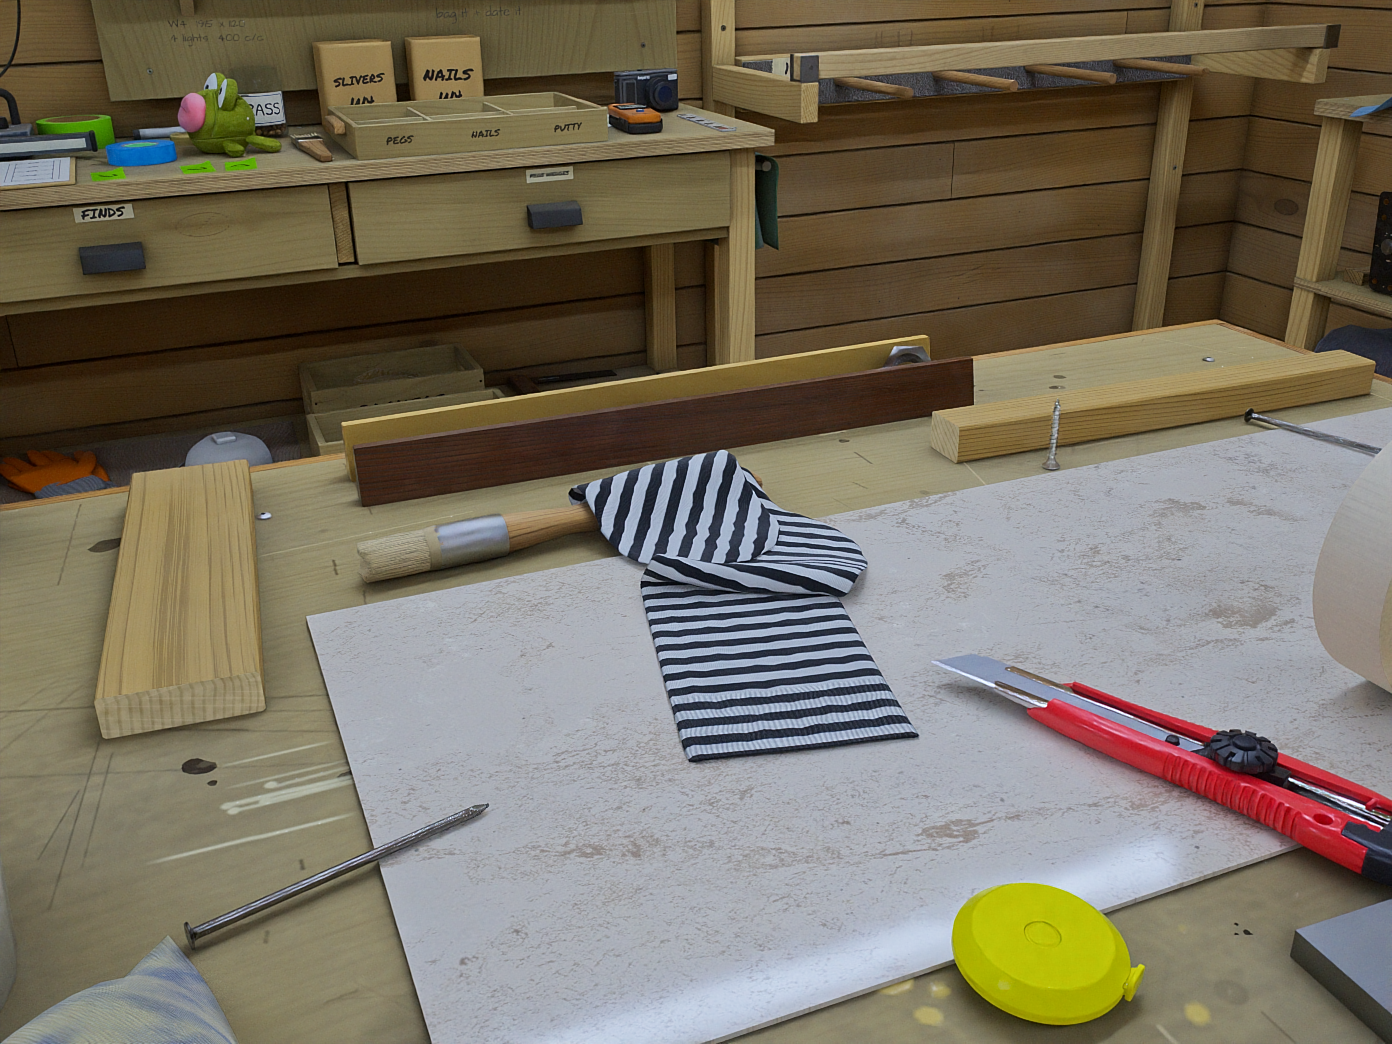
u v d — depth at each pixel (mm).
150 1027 314
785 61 2307
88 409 2161
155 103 2030
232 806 460
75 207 1667
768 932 394
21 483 1956
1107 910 402
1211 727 489
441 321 2332
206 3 1950
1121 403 765
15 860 436
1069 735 479
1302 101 2710
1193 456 736
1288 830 424
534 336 2410
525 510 692
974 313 2765
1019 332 2828
